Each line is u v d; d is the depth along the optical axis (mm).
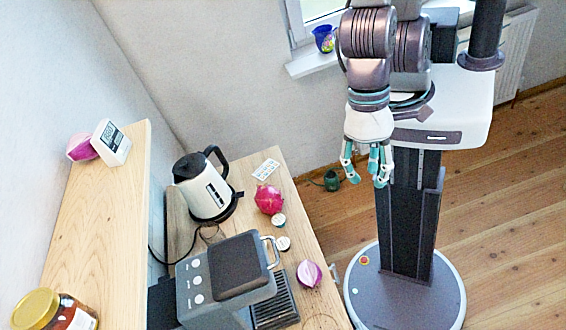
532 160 2091
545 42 2186
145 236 637
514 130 2280
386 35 418
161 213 1261
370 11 428
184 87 1731
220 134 1976
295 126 2086
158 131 1621
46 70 876
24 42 827
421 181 1052
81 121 955
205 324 758
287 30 1788
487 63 698
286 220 1131
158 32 1530
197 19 1538
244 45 1673
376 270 1602
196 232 1184
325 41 1689
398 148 995
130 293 546
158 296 818
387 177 543
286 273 960
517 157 2130
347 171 567
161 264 1103
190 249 1129
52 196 724
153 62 1609
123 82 1399
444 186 2109
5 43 756
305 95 1959
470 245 1823
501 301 1609
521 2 1941
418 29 583
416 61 601
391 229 1307
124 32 1492
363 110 489
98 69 1200
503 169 2095
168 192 1354
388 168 524
